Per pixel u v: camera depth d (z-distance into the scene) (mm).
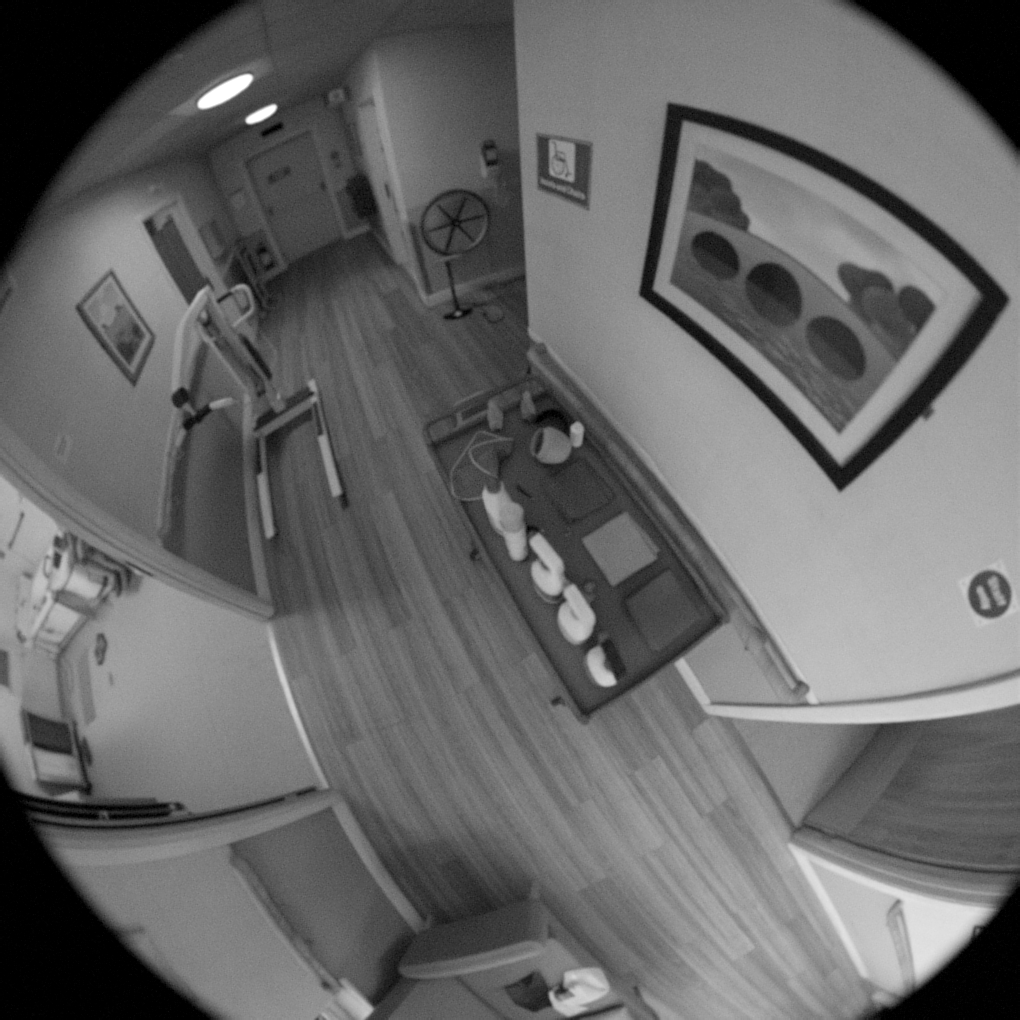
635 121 414
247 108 894
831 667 686
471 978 634
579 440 1091
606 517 1017
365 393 2499
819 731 1452
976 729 629
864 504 480
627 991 652
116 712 1286
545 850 1291
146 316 1053
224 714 1487
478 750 1521
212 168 1771
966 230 110
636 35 226
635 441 1125
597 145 530
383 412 2403
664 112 355
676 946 939
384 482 2153
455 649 1736
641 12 166
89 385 613
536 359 1293
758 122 252
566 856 1273
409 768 1467
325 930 577
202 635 1692
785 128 229
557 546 982
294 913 542
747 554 864
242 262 2504
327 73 1025
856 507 499
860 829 823
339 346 2794
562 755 1511
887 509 435
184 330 988
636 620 868
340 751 1479
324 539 1993
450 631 1774
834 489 534
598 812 1377
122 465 844
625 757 1496
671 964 866
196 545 1295
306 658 1686
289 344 2904
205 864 403
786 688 790
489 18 700
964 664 310
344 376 2603
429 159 1775
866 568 517
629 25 209
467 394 2445
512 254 2904
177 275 1975
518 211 2527
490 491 831
